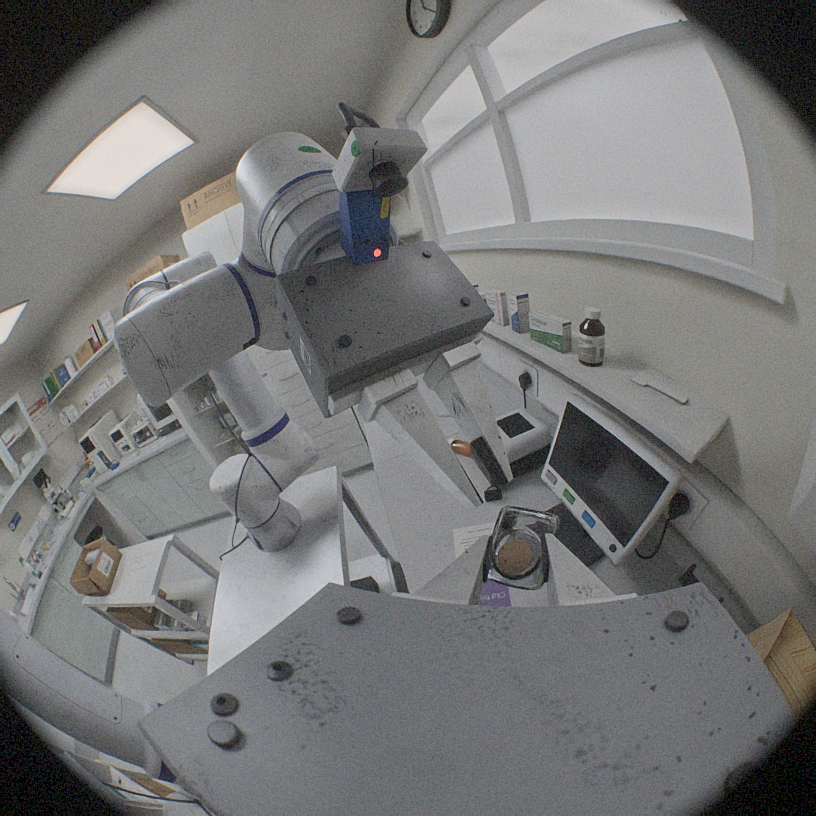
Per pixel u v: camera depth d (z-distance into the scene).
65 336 1.192
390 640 0.051
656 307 0.325
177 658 0.898
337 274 0.141
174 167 0.727
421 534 0.640
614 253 0.336
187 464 1.717
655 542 0.428
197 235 1.045
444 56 0.352
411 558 0.592
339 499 0.942
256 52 0.260
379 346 0.134
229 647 0.499
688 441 0.242
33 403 1.009
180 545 0.857
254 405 0.701
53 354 1.172
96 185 0.372
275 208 0.143
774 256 0.089
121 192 0.573
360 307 0.138
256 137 0.893
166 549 0.792
